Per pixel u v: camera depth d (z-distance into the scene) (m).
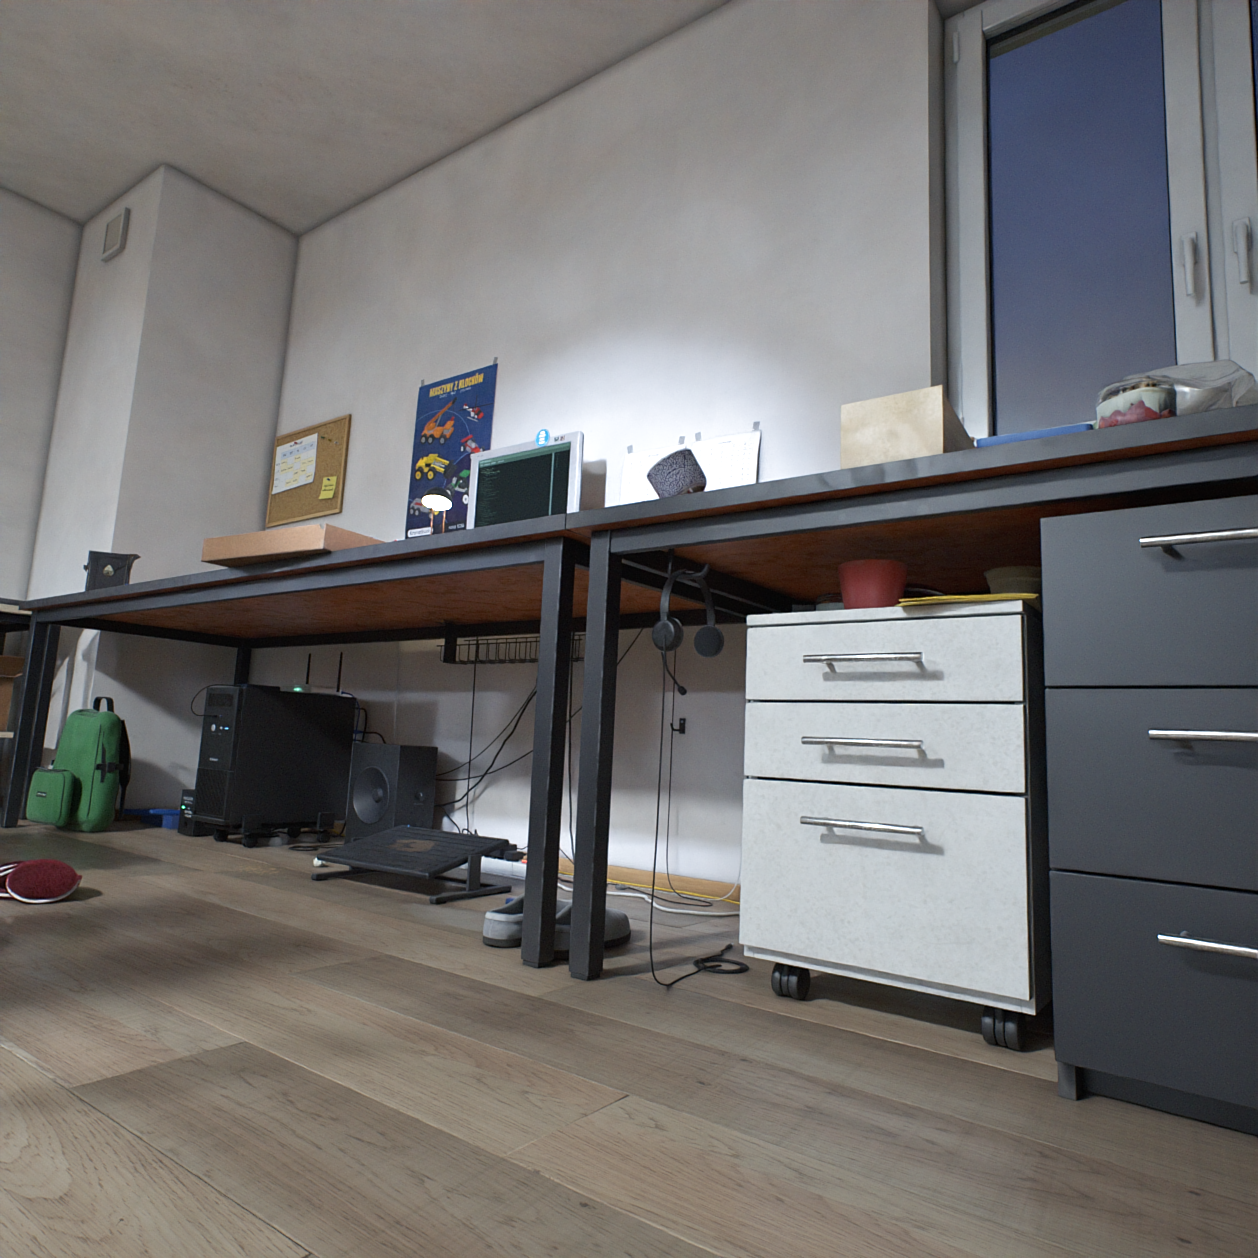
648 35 2.704
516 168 3.050
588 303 2.734
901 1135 0.840
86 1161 0.716
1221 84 1.844
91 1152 0.731
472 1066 0.963
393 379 3.301
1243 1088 0.852
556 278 2.840
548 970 1.387
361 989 1.230
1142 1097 0.947
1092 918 0.948
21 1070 0.893
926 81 2.144
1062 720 0.995
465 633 2.716
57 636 3.153
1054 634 1.013
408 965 1.372
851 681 1.237
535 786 1.448
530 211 2.969
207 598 2.215
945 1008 1.278
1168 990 0.898
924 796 1.152
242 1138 0.766
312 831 3.132
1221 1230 0.701
